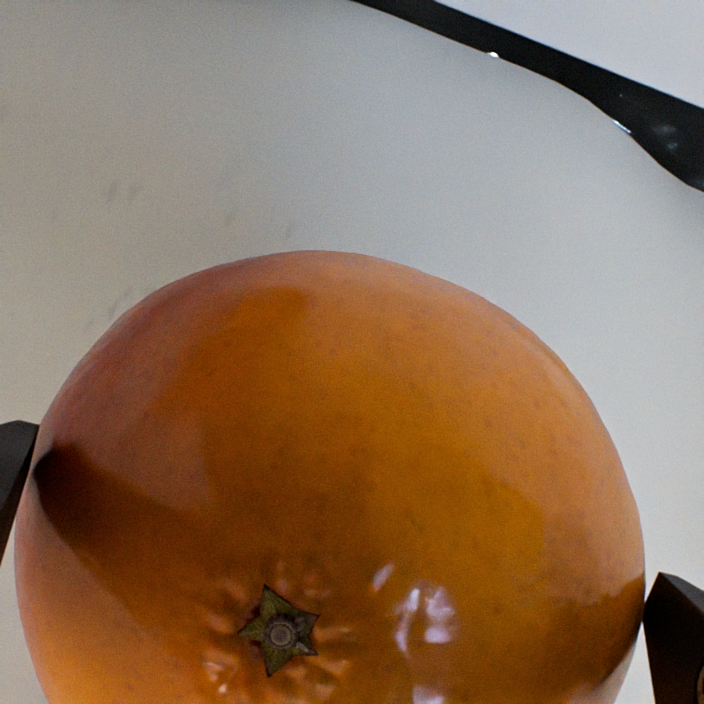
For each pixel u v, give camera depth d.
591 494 0.158
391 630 0.145
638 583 0.166
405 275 0.167
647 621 0.174
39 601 0.160
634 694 0.257
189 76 0.300
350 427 0.148
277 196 0.281
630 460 0.284
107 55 0.302
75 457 0.157
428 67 0.314
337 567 0.145
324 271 0.164
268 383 0.150
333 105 0.298
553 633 0.152
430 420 0.150
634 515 0.168
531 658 0.151
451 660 0.147
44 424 0.167
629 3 0.307
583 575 0.154
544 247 0.296
